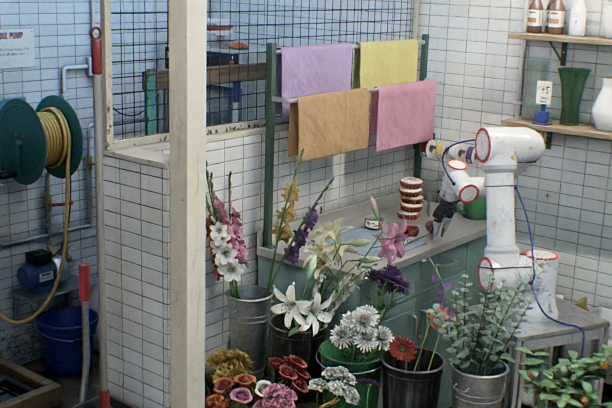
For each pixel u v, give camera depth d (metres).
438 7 4.196
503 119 4.084
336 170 3.925
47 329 4.339
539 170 4.016
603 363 2.471
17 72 4.240
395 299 3.514
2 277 4.371
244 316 3.332
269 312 3.388
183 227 2.853
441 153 4.150
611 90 3.606
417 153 4.290
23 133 4.057
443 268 3.759
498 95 4.080
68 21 4.405
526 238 4.109
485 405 2.767
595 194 3.874
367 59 3.834
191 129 2.783
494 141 3.059
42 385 4.127
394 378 2.910
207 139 3.294
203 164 2.849
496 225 3.090
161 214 2.893
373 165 4.132
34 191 4.425
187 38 2.708
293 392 2.927
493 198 3.093
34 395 4.012
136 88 4.797
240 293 3.463
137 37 4.743
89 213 4.657
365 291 3.344
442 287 2.890
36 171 4.039
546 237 4.048
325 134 3.539
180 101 2.769
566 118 3.899
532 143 3.092
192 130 2.787
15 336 4.486
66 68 4.417
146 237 2.957
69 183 4.574
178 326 2.946
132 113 4.805
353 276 3.283
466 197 3.463
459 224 3.977
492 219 3.099
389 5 4.359
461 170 3.528
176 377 2.995
